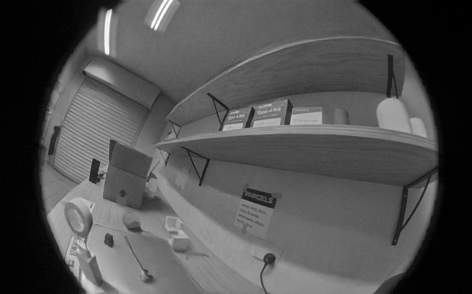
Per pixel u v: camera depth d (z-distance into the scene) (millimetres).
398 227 91
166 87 1944
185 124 1333
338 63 235
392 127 89
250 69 436
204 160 785
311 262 246
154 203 779
